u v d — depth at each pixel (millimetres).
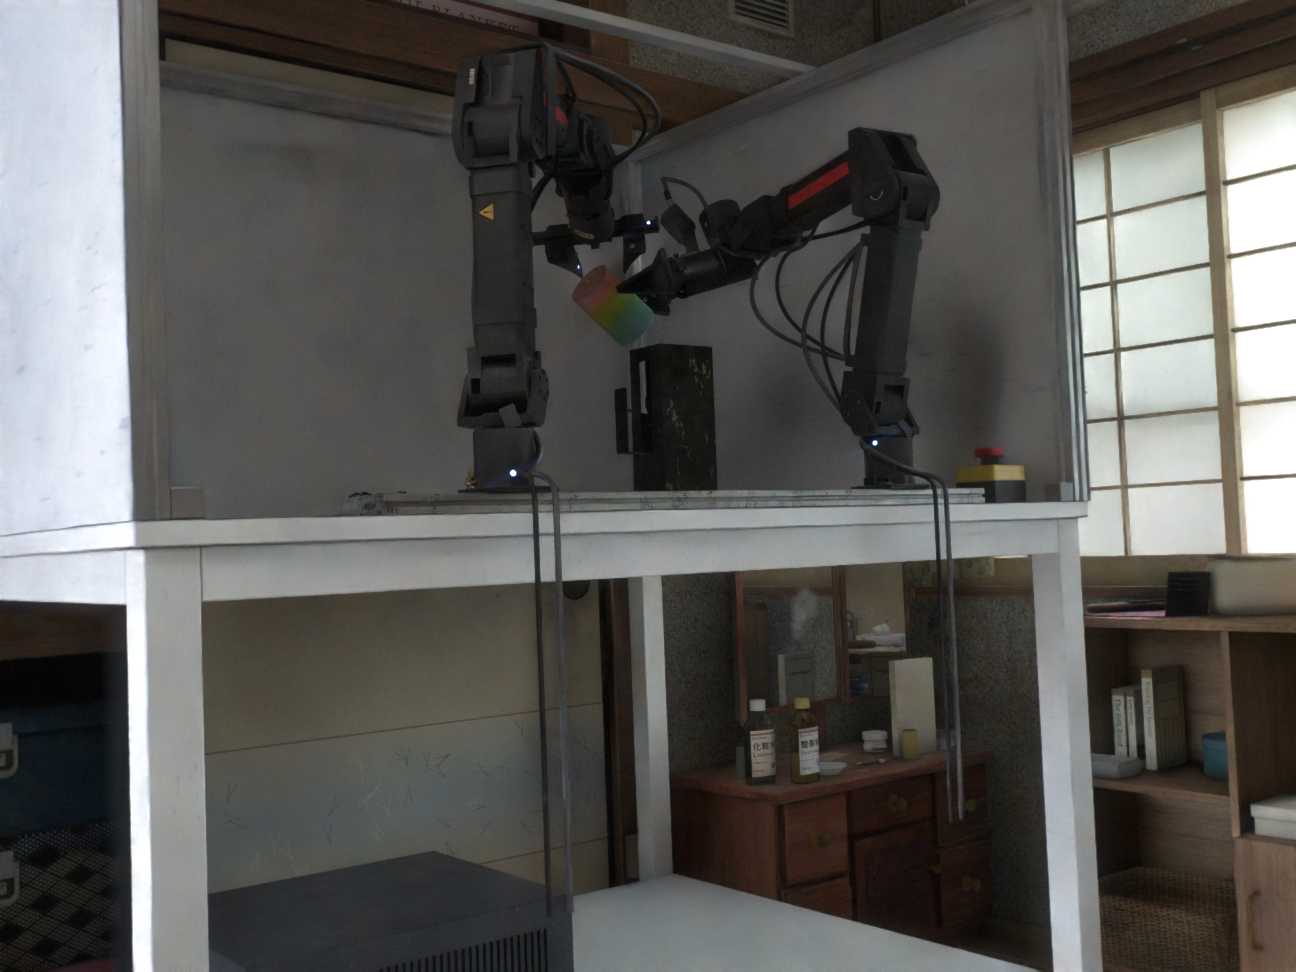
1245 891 2317
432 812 2498
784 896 2559
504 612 2621
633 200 2720
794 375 2402
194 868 1147
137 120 1146
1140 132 2875
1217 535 2769
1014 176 2031
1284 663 2472
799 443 2392
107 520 1161
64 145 1256
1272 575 2430
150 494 1140
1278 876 2273
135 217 1139
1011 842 3088
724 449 2541
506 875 1903
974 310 2097
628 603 2783
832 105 2330
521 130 1397
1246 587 2434
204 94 2232
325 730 2377
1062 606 1896
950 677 3220
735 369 2519
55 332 1286
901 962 2043
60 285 1274
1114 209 2948
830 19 3289
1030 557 3087
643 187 2739
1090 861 1899
